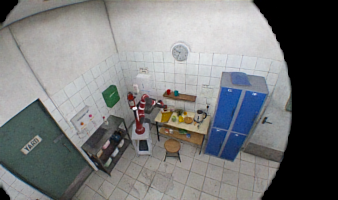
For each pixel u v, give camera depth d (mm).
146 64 2635
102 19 2284
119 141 2871
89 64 2265
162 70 2541
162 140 3275
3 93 1309
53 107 1872
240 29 1541
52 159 2097
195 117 2521
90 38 2168
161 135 3394
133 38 2419
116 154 3045
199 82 2317
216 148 2505
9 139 1511
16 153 1604
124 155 3152
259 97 1550
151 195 2385
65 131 2113
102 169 2823
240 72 1746
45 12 1491
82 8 1909
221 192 2161
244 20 1450
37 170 1893
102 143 2408
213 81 2175
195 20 1758
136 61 2708
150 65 2603
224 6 1476
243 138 2047
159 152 3045
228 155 2453
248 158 2487
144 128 2744
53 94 1836
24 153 1699
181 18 1832
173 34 2034
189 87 2478
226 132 2157
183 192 2315
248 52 1651
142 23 2161
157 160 2906
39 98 1681
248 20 1423
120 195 2479
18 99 1461
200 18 1711
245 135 1995
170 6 1798
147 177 2663
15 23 1240
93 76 2391
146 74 2787
